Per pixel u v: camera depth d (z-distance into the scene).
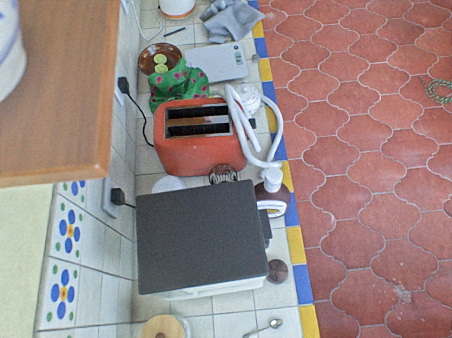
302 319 0.832
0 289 0.409
